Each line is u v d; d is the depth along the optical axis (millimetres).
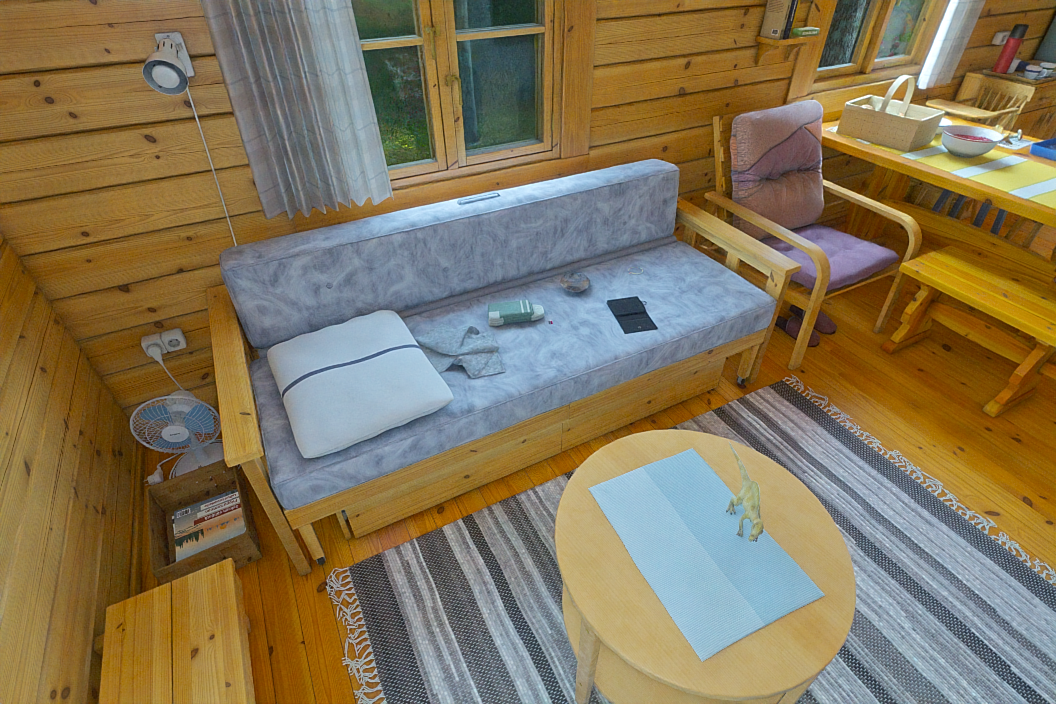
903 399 2368
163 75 1431
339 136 1865
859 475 2043
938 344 2665
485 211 2035
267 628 1622
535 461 2075
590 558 1257
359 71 1780
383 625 1621
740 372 2399
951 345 2659
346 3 1664
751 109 2758
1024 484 2017
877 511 1921
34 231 1665
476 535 1853
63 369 1724
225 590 1459
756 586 1202
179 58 1576
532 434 1900
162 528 1835
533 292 2181
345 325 1856
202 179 1797
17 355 1488
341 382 1617
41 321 1686
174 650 1342
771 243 2613
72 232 1711
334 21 1625
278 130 1771
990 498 1970
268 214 1890
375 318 1887
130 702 1254
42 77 1484
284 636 1604
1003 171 2461
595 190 2205
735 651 1099
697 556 1258
